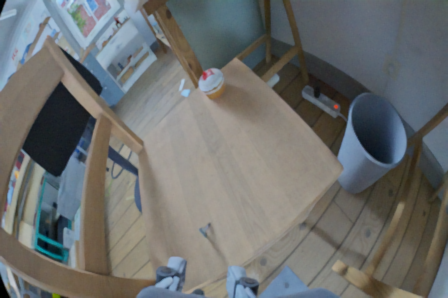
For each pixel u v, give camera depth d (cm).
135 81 211.7
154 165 37.0
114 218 97.8
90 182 18.9
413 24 17.6
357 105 41.9
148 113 141.8
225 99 37.7
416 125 34.7
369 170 34.5
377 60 43.5
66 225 103.6
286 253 54.0
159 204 31.1
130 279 16.3
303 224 56.6
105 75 172.4
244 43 95.7
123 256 79.0
